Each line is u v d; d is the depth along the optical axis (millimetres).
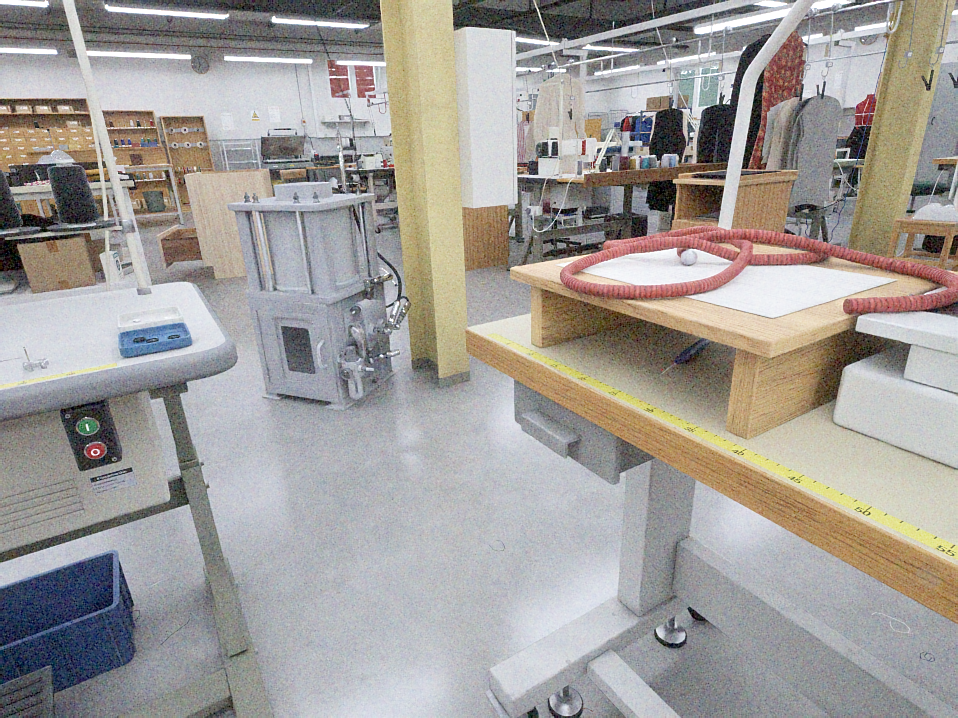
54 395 692
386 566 1480
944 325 451
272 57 10247
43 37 9155
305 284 2274
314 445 2098
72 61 9472
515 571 1446
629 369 661
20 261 3697
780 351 444
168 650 1255
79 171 991
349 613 1335
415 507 1717
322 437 2154
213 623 1322
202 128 10703
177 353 772
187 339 791
